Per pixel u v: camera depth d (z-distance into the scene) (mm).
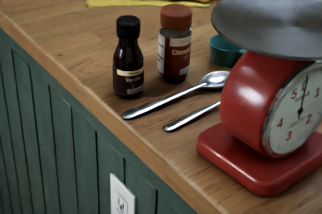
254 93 545
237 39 515
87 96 759
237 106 561
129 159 776
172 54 748
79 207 1028
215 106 716
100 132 832
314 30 538
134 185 796
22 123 1168
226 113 577
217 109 722
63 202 1100
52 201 1161
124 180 826
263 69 548
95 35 895
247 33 527
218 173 612
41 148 1111
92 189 943
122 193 828
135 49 703
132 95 731
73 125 933
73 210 1063
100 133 833
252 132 556
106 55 838
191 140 662
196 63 827
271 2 595
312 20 558
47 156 1095
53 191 1133
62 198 1097
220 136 634
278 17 562
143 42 880
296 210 567
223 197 579
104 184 891
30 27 911
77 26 921
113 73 725
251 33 527
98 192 930
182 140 661
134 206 809
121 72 711
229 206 568
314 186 599
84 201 995
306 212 565
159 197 742
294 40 517
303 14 571
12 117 1218
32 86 1048
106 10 982
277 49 500
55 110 975
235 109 564
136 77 718
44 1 1006
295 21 555
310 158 606
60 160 1036
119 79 719
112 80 775
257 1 596
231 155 605
